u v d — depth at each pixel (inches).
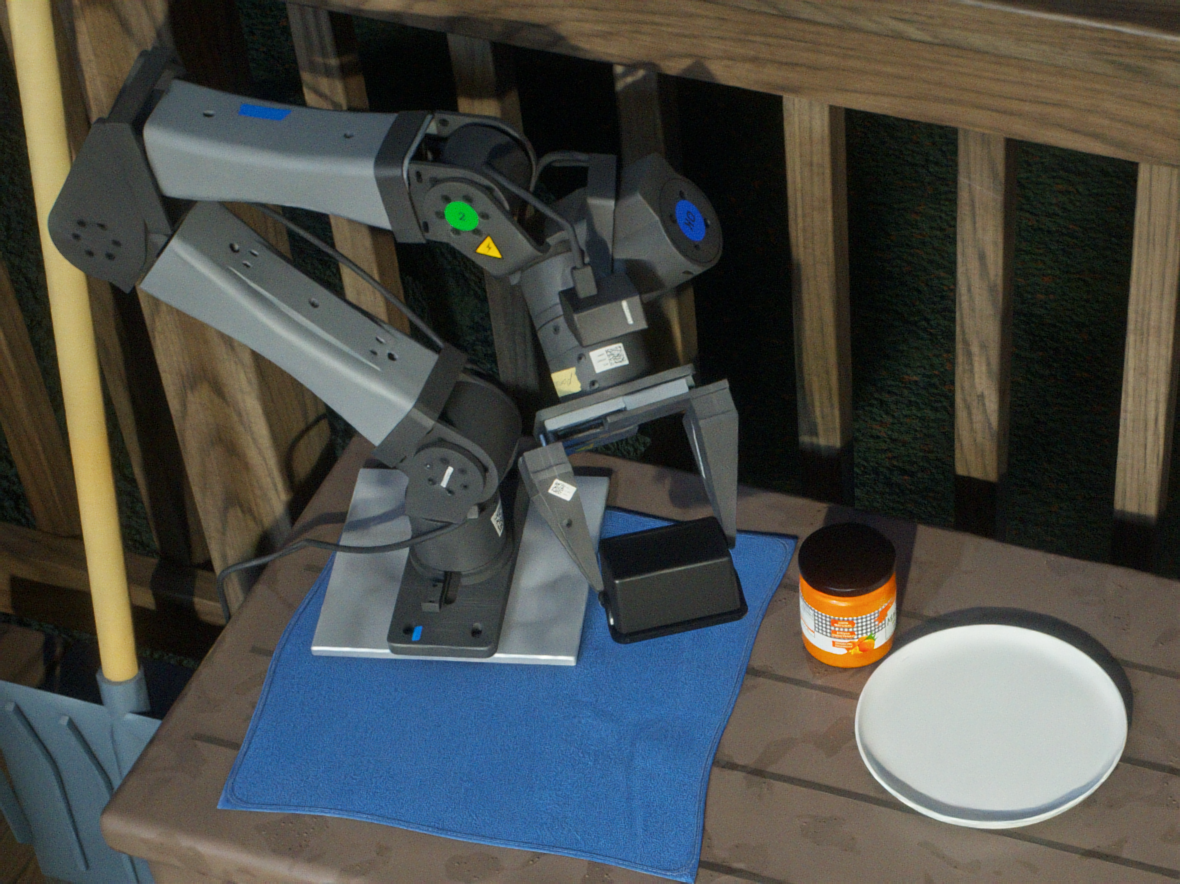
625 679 73.83
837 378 80.77
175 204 68.33
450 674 74.07
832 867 69.61
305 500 90.59
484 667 74.21
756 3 67.65
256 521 90.44
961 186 73.97
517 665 74.23
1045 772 71.14
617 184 65.25
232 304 69.10
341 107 79.07
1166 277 74.02
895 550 76.82
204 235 68.68
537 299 66.99
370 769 71.95
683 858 69.81
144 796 71.54
